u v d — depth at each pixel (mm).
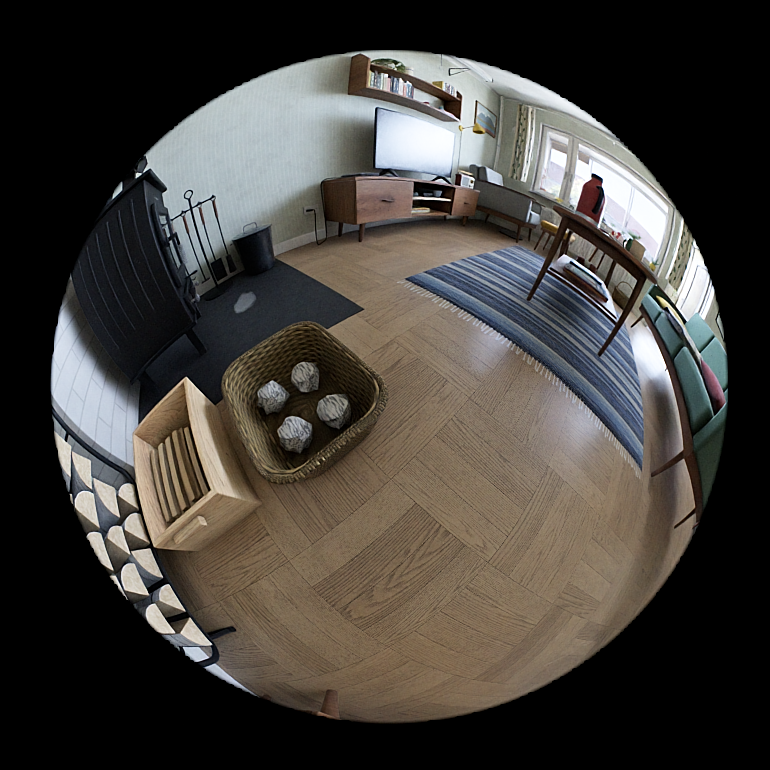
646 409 488
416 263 945
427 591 258
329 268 894
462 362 568
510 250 1342
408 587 264
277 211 855
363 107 447
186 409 356
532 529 314
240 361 396
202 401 363
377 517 346
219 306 740
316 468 312
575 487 355
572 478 371
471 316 699
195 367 529
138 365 332
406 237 1233
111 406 233
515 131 740
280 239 1015
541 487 368
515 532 316
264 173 594
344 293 752
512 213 1387
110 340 192
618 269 1189
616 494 314
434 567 288
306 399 476
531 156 1029
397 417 468
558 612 156
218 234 690
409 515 349
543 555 272
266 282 835
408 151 833
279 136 423
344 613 223
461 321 677
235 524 298
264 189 682
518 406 492
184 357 556
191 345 593
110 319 168
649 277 237
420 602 243
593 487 346
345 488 375
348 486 378
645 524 199
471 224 1852
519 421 467
